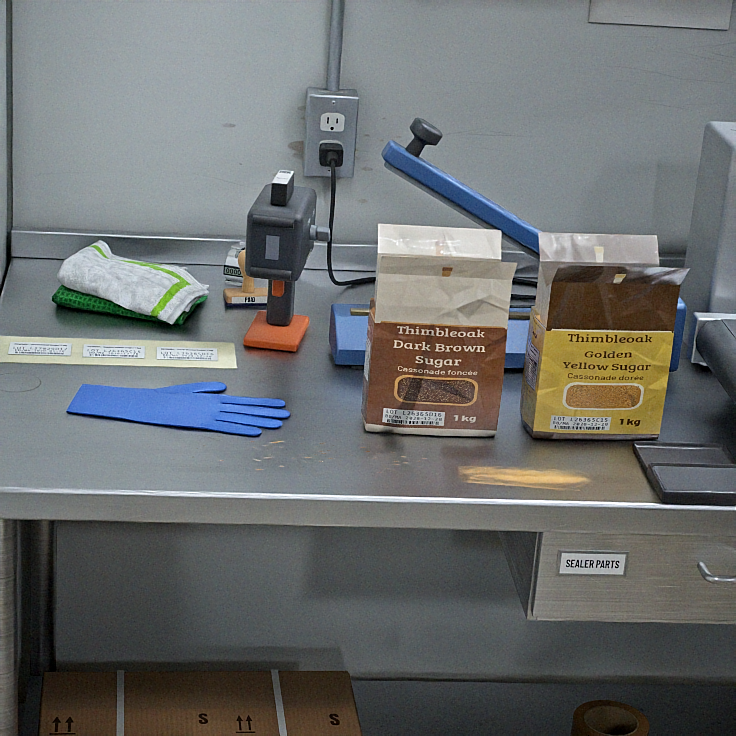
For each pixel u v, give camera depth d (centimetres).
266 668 283.0
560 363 201.9
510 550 212.9
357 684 275.0
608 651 287.5
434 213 256.6
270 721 246.8
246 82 246.9
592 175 256.6
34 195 250.3
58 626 276.7
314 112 245.0
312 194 225.0
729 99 254.1
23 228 250.3
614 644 287.1
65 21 241.5
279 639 281.2
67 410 202.9
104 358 218.6
